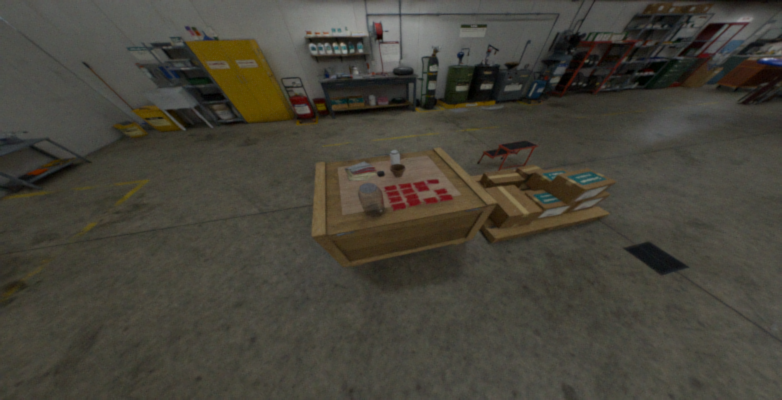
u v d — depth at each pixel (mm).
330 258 1644
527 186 2196
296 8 3294
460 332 1222
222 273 1554
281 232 1871
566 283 1450
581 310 1308
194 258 1665
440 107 4970
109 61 3296
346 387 1039
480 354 1137
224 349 1174
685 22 4871
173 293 1438
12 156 2503
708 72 5854
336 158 2986
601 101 5165
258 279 1511
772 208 2016
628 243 1713
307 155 3076
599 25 4638
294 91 4295
